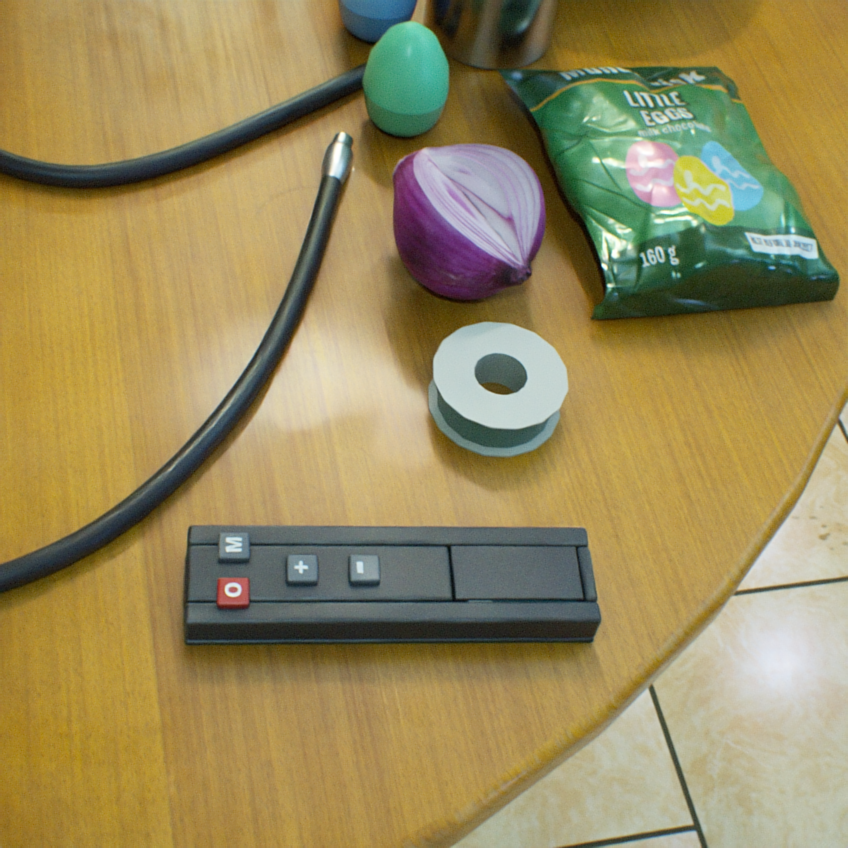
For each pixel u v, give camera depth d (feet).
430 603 1.767
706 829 4.304
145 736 1.674
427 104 2.296
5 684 1.693
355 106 2.420
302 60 2.477
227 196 2.248
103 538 1.801
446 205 2.045
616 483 1.991
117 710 1.690
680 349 2.165
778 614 4.814
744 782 4.415
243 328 2.083
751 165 2.310
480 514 1.930
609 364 2.128
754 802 4.378
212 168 2.283
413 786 1.676
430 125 2.350
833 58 2.671
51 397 1.962
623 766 4.397
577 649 1.818
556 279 2.225
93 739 1.664
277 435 1.970
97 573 1.801
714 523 1.969
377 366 2.070
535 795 4.302
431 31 2.290
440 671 1.774
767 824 4.339
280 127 2.363
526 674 1.787
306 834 1.625
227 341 2.063
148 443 1.934
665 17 2.687
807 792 4.422
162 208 2.213
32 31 2.432
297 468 1.939
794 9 2.753
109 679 1.713
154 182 2.246
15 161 2.188
